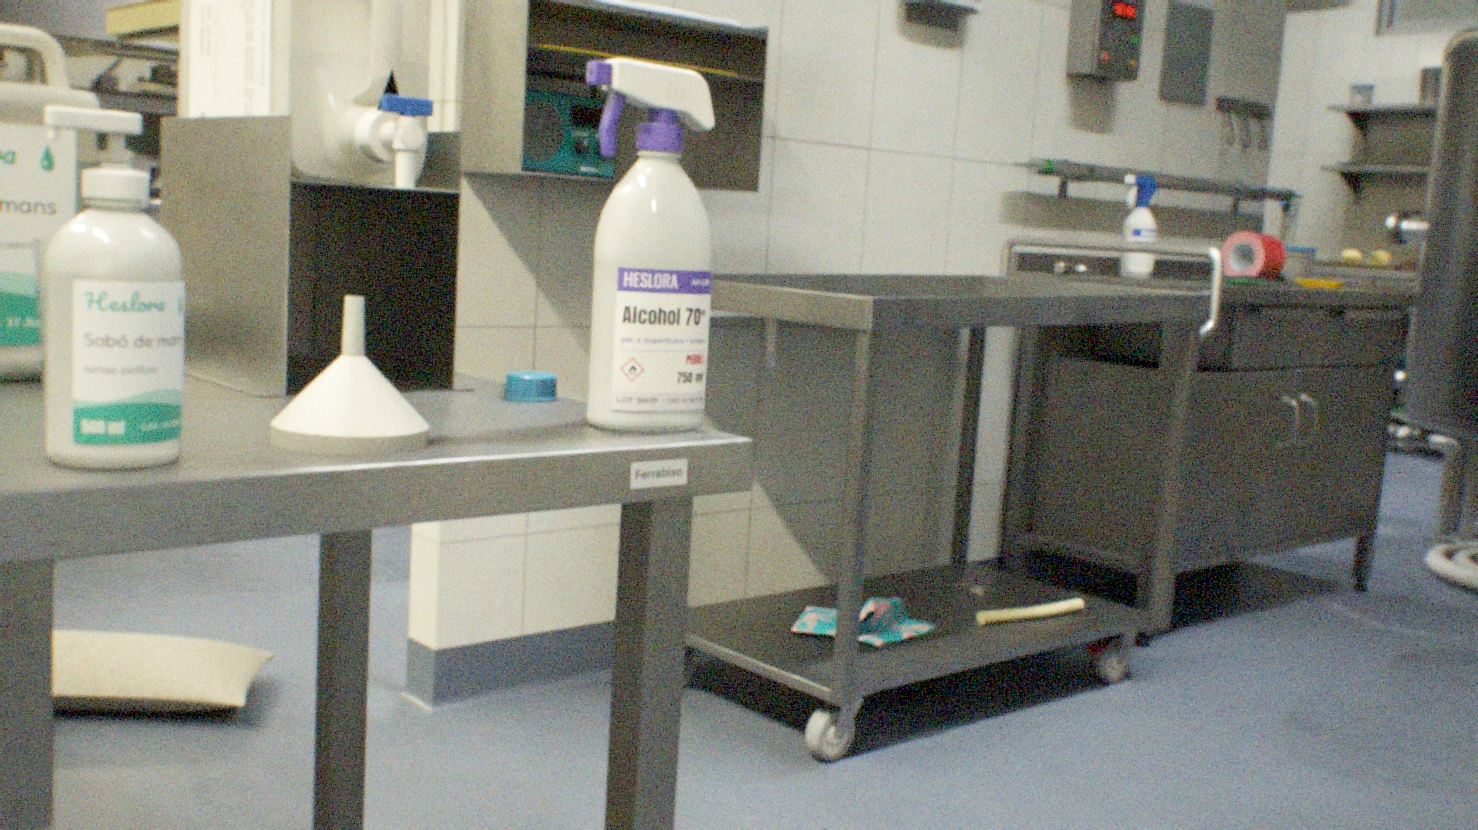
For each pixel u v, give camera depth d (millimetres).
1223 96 4204
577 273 2816
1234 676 3286
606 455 999
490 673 2811
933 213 3461
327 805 1500
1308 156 8292
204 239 1265
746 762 2577
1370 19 7994
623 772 1112
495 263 2693
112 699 2562
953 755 2676
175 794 2291
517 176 2697
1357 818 2494
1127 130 3922
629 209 1060
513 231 2708
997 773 2599
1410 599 4147
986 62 3509
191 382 1208
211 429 977
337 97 1186
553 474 972
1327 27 8177
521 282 2735
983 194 3570
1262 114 4290
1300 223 8344
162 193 1333
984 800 2471
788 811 2373
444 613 2727
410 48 1223
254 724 2613
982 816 2402
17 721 798
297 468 857
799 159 3154
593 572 2944
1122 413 3533
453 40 2585
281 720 2642
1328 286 3904
